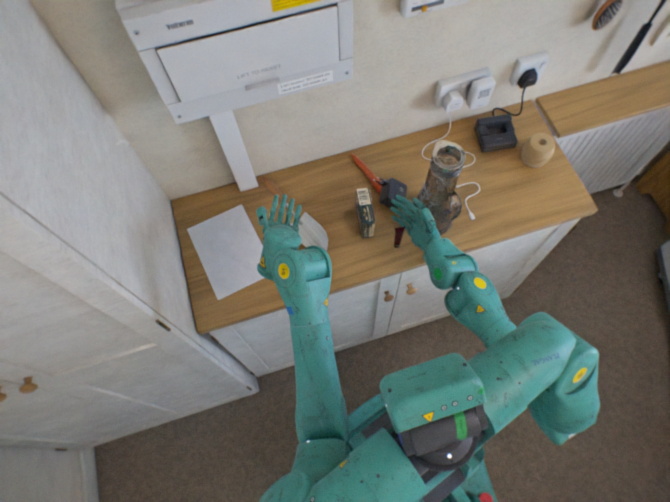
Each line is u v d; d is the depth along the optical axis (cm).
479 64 131.5
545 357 71.2
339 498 64.5
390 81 126.5
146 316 95.1
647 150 200.1
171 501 191.1
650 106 150.9
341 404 93.2
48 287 75.7
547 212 137.2
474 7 113.1
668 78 155.1
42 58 79.9
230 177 142.1
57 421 145.8
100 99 103.9
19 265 68.1
